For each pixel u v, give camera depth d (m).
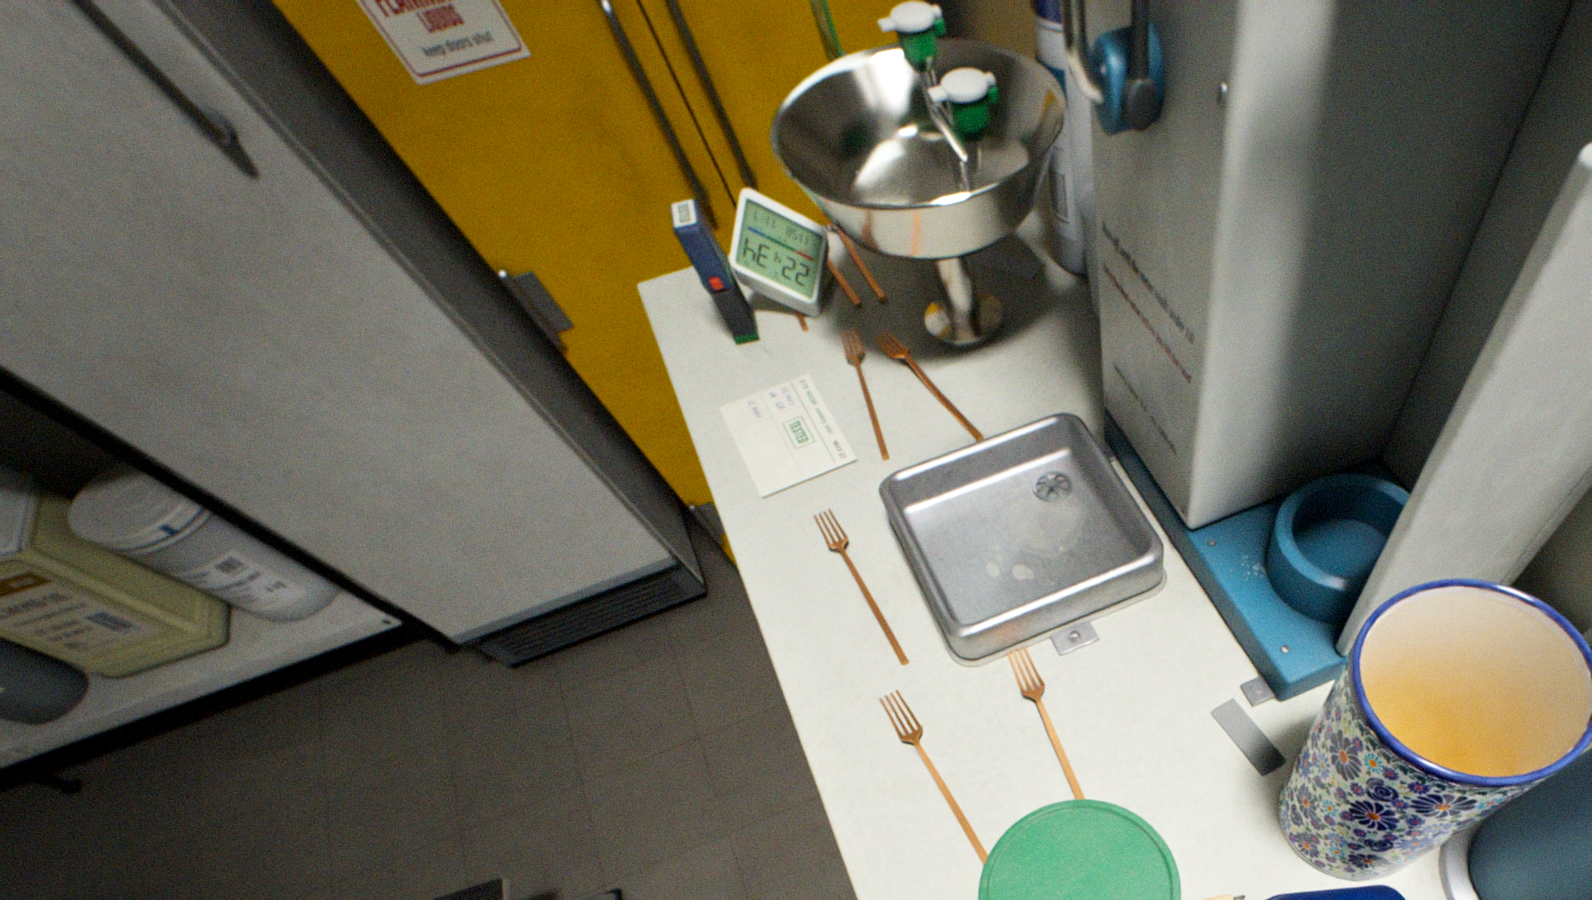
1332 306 0.367
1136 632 0.495
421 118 0.845
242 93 0.777
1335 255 0.341
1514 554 0.418
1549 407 0.294
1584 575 0.463
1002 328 0.614
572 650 1.615
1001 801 0.451
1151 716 0.470
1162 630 0.495
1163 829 0.441
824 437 0.569
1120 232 0.388
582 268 1.028
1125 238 0.386
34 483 1.239
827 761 0.466
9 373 1.193
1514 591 0.293
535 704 1.565
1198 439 0.412
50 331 0.855
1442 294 0.392
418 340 1.009
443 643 1.594
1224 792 0.449
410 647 1.633
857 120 0.531
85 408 0.925
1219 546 0.482
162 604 1.362
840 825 0.449
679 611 1.646
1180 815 0.444
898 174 0.552
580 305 1.065
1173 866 0.342
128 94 0.739
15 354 0.859
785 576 0.523
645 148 0.949
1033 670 0.484
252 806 1.495
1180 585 0.508
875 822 0.449
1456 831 0.329
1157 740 0.464
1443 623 0.322
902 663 0.488
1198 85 0.278
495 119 0.870
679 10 0.835
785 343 0.616
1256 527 0.487
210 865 1.449
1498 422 0.287
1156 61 0.290
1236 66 0.256
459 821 1.467
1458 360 0.407
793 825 1.440
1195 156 0.299
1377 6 0.257
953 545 0.523
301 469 1.081
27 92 0.713
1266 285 0.339
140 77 0.733
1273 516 0.490
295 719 1.571
